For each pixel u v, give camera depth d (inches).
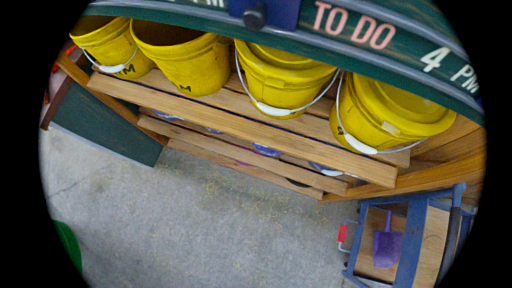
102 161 55.83
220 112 24.32
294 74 14.94
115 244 48.60
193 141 38.41
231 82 25.72
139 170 55.26
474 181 38.19
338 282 46.94
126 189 53.43
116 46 19.91
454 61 6.00
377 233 39.80
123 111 34.82
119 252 47.99
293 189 50.11
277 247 49.64
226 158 52.39
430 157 37.14
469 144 28.20
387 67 7.27
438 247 26.09
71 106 26.77
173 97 24.91
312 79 15.21
